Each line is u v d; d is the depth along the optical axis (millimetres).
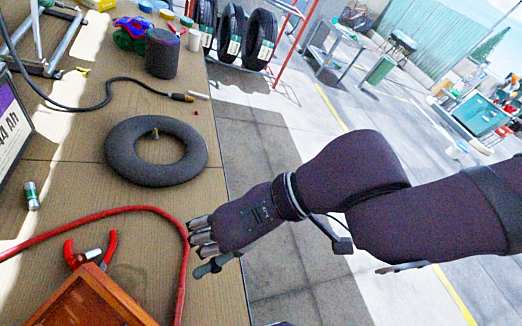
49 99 477
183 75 782
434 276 1978
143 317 293
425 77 8122
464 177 160
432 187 169
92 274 294
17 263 320
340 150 217
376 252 181
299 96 3164
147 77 694
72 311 295
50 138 451
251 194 268
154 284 371
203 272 293
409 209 167
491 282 2283
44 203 378
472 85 5993
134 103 604
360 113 3756
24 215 357
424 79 8149
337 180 211
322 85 3838
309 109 3036
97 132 503
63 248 345
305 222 1748
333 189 215
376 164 196
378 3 9498
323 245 1680
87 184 426
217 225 265
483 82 17940
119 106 576
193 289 390
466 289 2051
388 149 208
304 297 1368
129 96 613
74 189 411
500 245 147
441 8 7765
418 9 8469
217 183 553
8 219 346
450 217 154
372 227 178
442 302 1822
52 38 629
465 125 5820
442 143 4646
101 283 292
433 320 1669
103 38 725
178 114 649
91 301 300
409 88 6868
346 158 209
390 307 1582
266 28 2314
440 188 165
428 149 4049
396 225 168
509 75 5352
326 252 1651
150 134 562
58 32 655
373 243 178
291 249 1542
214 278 415
